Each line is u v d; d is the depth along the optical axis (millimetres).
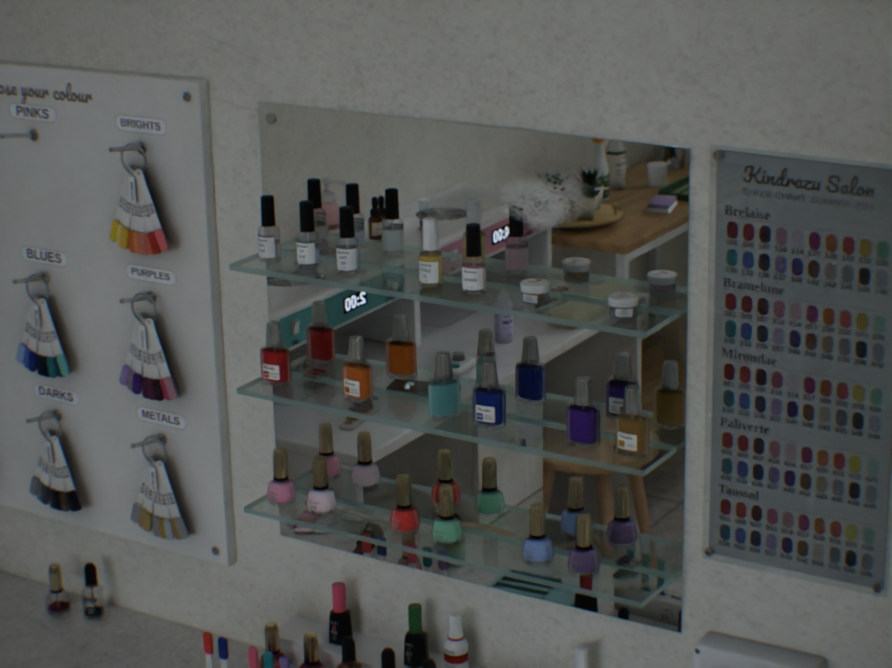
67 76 2532
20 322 2705
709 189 2101
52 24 2548
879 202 1995
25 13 2569
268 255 2369
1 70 2594
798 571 2164
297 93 2362
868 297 2030
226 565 2616
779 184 2050
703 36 2055
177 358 2561
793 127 2028
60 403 2705
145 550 2721
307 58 2340
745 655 2189
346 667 2456
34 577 2865
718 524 2204
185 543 2647
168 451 2616
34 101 2576
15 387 2746
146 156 2495
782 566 2173
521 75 2188
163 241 2482
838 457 2099
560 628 2368
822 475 2116
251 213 2452
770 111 2037
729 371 2143
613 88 2130
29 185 2623
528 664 2410
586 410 2208
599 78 2136
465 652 2413
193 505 2619
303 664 2485
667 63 2086
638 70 2107
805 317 2076
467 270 2216
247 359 2521
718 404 2162
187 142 2452
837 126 2001
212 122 2446
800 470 2129
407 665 2450
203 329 2522
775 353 2107
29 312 2669
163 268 2531
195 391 2560
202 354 2535
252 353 2514
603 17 2113
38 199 2621
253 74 2391
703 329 2151
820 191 2027
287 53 2354
